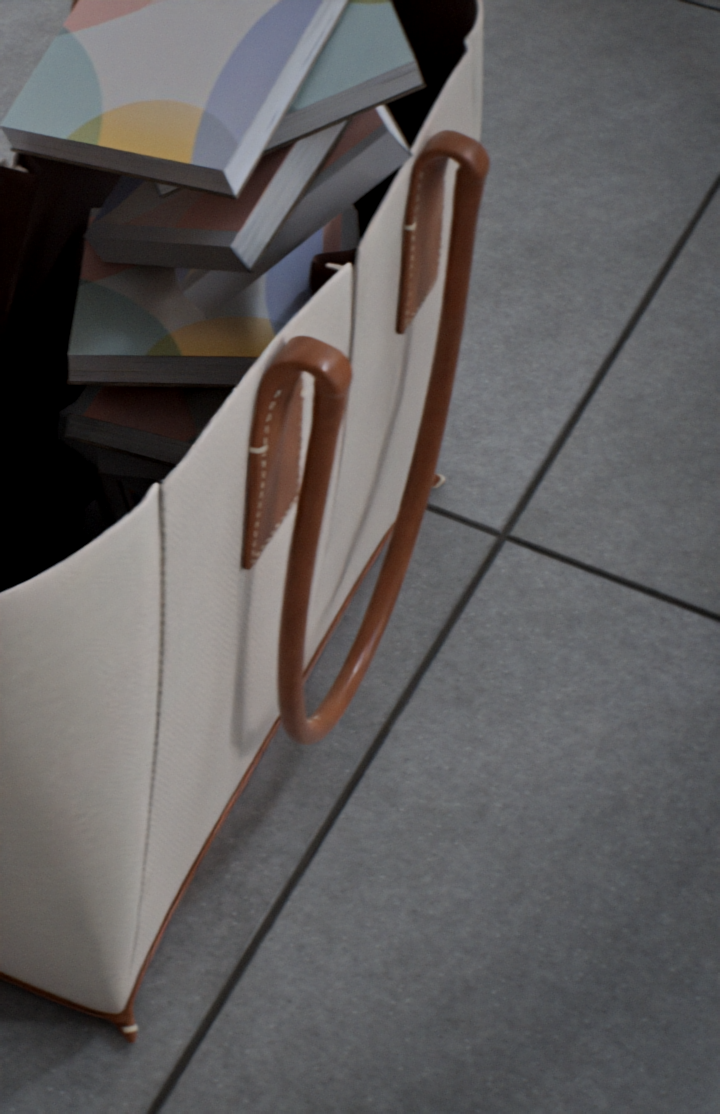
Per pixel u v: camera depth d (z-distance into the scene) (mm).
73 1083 755
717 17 1402
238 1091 755
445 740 889
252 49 749
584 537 992
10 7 1388
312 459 691
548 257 1175
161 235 799
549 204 1218
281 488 715
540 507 1008
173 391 859
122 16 784
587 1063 767
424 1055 768
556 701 909
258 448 679
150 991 787
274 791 865
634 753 886
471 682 916
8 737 633
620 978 797
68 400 956
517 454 1039
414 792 866
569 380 1087
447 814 858
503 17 1395
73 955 734
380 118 769
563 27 1386
